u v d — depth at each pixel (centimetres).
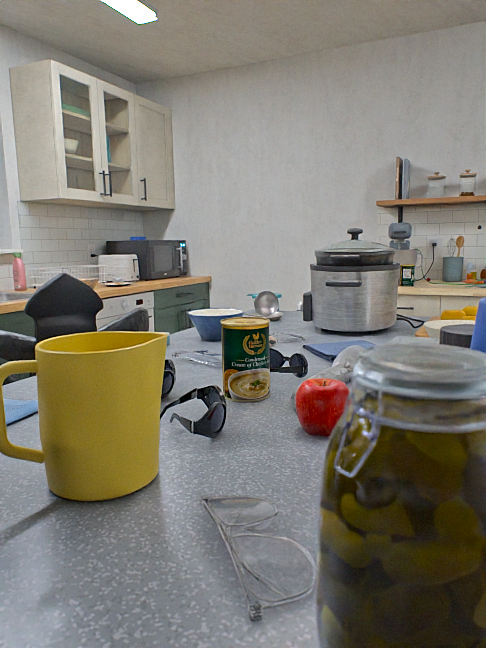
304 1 271.2
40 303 146.3
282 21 295.2
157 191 385.1
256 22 295.9
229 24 298.0
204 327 129.7
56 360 47.6
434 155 321.9
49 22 291.0
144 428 51.2
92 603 35.7
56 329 149.0
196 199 398.1
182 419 65.4
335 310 134.6
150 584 37.6
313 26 302.8
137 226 415.9
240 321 83.1
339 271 132.0
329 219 356.4
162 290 345.6
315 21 296.0
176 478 54.6
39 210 323.4
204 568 39.4
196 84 383.1
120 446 49.3
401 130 327.8
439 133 318.8
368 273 131.3
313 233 362.8
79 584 37.8
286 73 353.3
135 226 413.5
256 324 78.8
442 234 326.2
